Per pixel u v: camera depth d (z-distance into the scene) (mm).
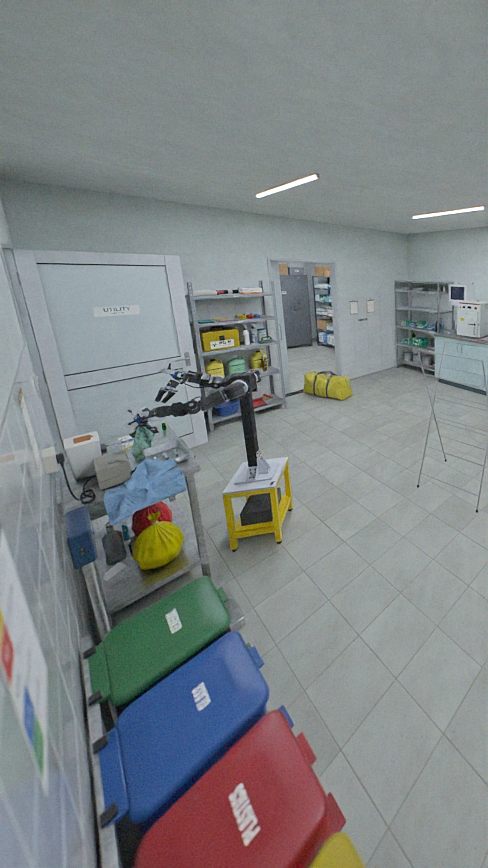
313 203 3639
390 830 1120
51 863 507
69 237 3085
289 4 928
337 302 5410
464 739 1340
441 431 3942
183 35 1055
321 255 5087
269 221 4434
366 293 5855
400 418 4280
